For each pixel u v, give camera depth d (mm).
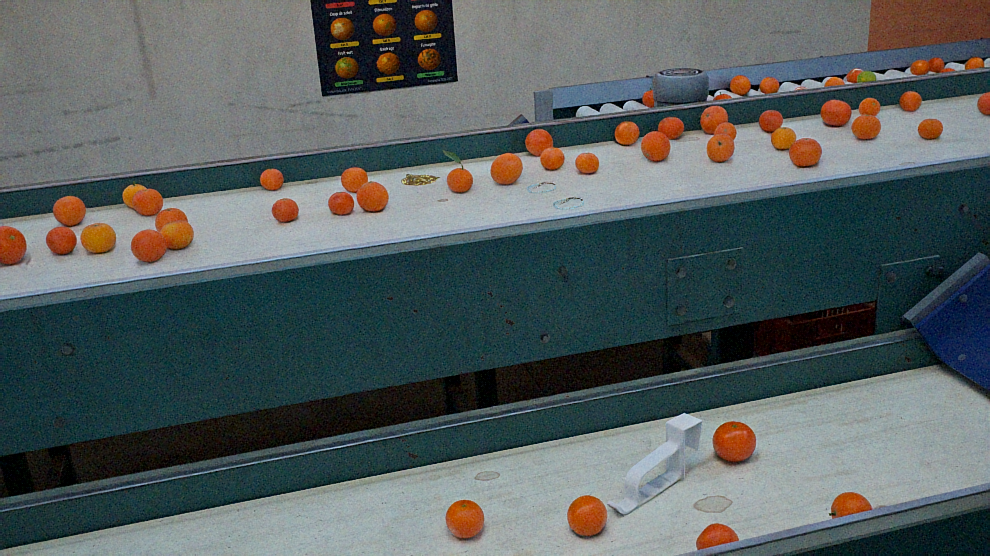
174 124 3726
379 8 3774
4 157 3608
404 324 1582
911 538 1308
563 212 1829
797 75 3207
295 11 3702
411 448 1593
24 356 1439
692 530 1412
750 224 1688
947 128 2217
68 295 1444
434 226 1797
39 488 3396
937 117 2311
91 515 1487
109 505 1489
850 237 1752
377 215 1875
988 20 4508
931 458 1543
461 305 1597
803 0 4232
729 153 2050
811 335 3103
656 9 4072
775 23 4234
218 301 1488
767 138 2226
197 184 2074
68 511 1475
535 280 1617
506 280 1603
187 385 1520
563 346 1673
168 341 1489
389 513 1491
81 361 1464
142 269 1678
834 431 1631
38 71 3541
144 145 3723
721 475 1533
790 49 4295
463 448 1619
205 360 1514
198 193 2080
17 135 3595
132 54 3604
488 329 1624
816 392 1753
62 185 2005
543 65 4027
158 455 3551
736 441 1535
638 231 1636
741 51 4237
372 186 1875
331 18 3740
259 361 1538
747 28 4208
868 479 1502
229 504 1541
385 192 1885
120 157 3715
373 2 3761
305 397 1579
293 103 3815
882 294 1808
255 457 1539
